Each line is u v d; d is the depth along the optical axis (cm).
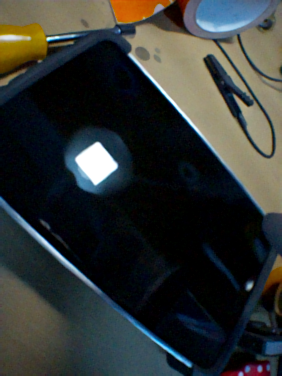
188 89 24.8
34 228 12.9
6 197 12.6
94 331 16.5
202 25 25.8
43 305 15.4
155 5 22.2
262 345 17.0
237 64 29.5
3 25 15.0
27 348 14.4
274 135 29.2
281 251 9.6
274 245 10.0
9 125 13.4
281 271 22.9
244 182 25.6
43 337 15.0
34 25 16.0
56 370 14.8
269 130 29.6
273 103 31.3
